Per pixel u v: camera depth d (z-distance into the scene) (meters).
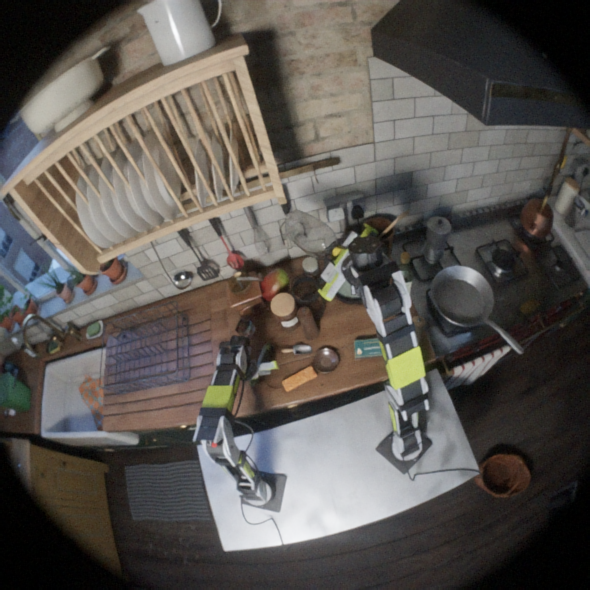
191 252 1.149
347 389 0.996
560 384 1.498
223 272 1.291
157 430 1.217
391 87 0.744
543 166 1.077
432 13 0.405
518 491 1.113
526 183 1.168
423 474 0.818
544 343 1.691
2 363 1.342
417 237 1.301
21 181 0.446
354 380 0.996
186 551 1.356
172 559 1.315
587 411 1.313
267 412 1.192
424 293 1.148
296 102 0.766
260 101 0.741
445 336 1.037
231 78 0.636
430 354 0.990
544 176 1.138
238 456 0.683
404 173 1.045
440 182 1.105
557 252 1.110
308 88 0.734
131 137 0.711
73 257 0.652
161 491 1.618
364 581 1.135
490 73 0.308
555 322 1.031
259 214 1.078
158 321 1.287
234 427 1.382
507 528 1.098
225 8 0.477
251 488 0.758
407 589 1.039
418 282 1.179
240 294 1.109
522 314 1.005
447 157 1.001
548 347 1.666
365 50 0.645
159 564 1.284
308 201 1.077
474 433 1.523
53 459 1.226
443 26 0.382
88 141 0.662
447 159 1.009
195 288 1.358
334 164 0.935
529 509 1.116
